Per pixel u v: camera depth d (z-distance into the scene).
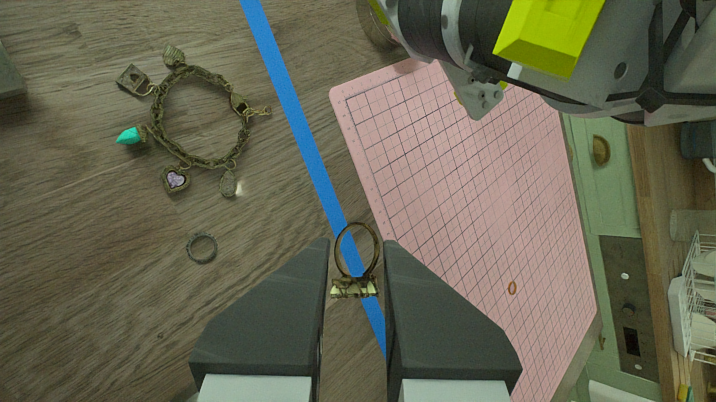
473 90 0.252
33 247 0.210
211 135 0.273
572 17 0.095
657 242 1.098
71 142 0.221
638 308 1.248
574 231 0.687
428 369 0.079
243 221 0.289
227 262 0.281
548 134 0.618
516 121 0.550
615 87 0.136
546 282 0.614
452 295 0.104
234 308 0.094
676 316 1.178
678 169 1.276
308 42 0.326
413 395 0.078
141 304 0.244
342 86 0.346
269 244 0.303
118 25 0.236
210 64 0.273
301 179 0.322
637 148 1.029
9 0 0.203
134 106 0.242
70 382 0.220
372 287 0.125
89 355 0.226
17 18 0.205
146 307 0.246
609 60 0.129
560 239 0.648
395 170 0.390
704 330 1.316
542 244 0.604
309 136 0.326
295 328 0.088
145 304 0.246
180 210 0.260
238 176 0.286
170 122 0.256
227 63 0.281
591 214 1.225
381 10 0.214
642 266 1.180
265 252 0.300
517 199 0.552
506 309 0.533
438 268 0.435
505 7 0.134
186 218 0.262
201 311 0.269
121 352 0.237
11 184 0.204
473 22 0.152
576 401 1.630
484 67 0.158
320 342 0.102
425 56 0.229
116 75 0.235
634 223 1.141
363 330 0.366
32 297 0.209
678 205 1.276
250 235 0.292
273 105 0.305
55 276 0.216
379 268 0.379
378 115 0.375
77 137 0.223
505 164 0.530
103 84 0.231
